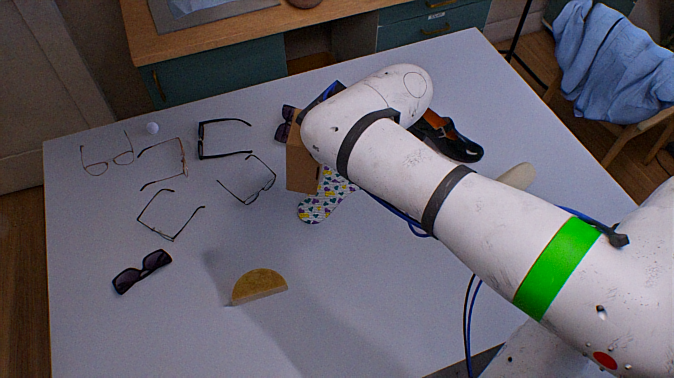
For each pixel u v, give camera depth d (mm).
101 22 1951
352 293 1195
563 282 492
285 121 1503
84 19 1917
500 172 1410
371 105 696
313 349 1115
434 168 606
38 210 2218
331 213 1333
